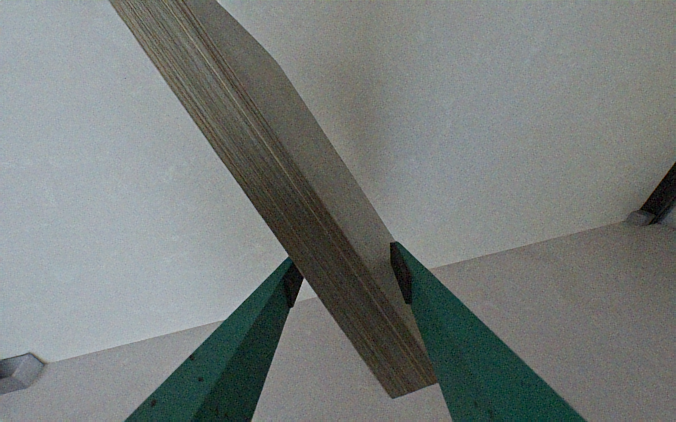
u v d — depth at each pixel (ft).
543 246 2.133
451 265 1.936
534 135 1.519
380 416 1.097
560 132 1.574
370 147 1.229
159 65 0.259
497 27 1.113
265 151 0.258
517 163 1.601
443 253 1.858
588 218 2.242
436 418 1.089
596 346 1.365
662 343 1.377
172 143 0.966
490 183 1.621
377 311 0.275
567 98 1.447
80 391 1.193
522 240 2.097
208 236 1.213
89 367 1.289
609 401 1.140
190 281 1.315
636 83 1.553
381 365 0.292
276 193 0.266
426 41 1.054
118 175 0.966
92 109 0.844
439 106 1.227
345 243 0.263
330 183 0.325
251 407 0.173
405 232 1.617
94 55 0.779
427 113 1.227
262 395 1.172
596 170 1.901
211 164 1.048
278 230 0.277
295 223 0.270
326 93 1.040
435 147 1.346
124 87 0.839
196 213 1.136
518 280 1.794
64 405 1.143
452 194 1.568
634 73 1.505
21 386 1.188
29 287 1.082
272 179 0.264
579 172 1.849
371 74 1.055
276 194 0.267
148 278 1.232
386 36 0.998
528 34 1.174
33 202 0.928
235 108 0.253
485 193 1.656
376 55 1.023
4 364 1.193
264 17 0.855
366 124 1.162
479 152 1.457
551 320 1.508
